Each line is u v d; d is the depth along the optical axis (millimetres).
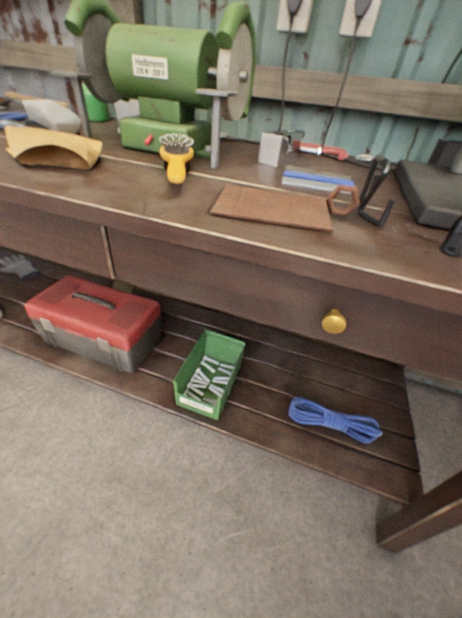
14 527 789
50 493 857
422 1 648
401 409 961
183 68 533
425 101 709
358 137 839
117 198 420
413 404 1207
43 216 478
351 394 980
